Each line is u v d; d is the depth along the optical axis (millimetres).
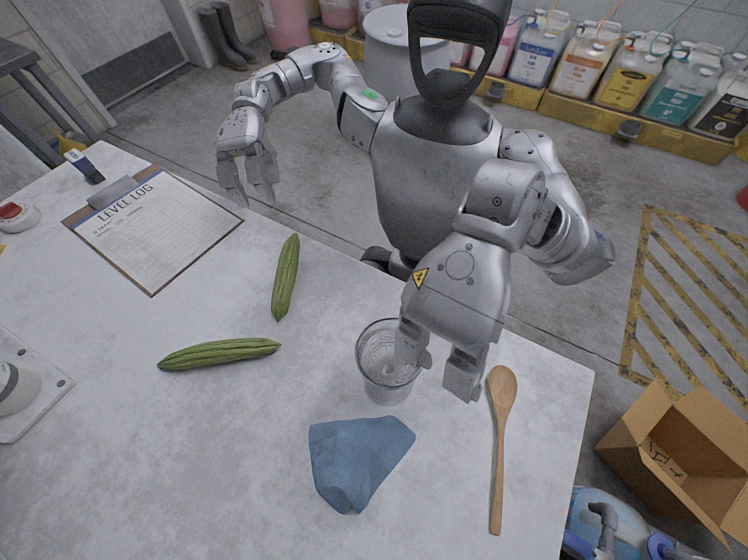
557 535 404
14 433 444
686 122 2152
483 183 239
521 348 532
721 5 1979
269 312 560
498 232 230
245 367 509
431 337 540
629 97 2115
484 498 424
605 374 1405
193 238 636
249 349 491
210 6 2517
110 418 467
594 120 2283
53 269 599
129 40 2319
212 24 2451
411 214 573
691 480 1165
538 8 2412
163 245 626
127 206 678
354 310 564
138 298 570
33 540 394
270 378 501
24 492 419
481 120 469
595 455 1241
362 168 2080
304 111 2401
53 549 389
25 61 1426
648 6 2132
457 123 455
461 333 233
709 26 2068
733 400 1355
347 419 472
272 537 399
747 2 1921
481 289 230
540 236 278
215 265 609
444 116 453
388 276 602
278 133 2258
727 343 1487
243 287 585
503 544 399
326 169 2070
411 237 640
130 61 2377
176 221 658
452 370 256
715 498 1023
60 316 550
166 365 489
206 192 709
